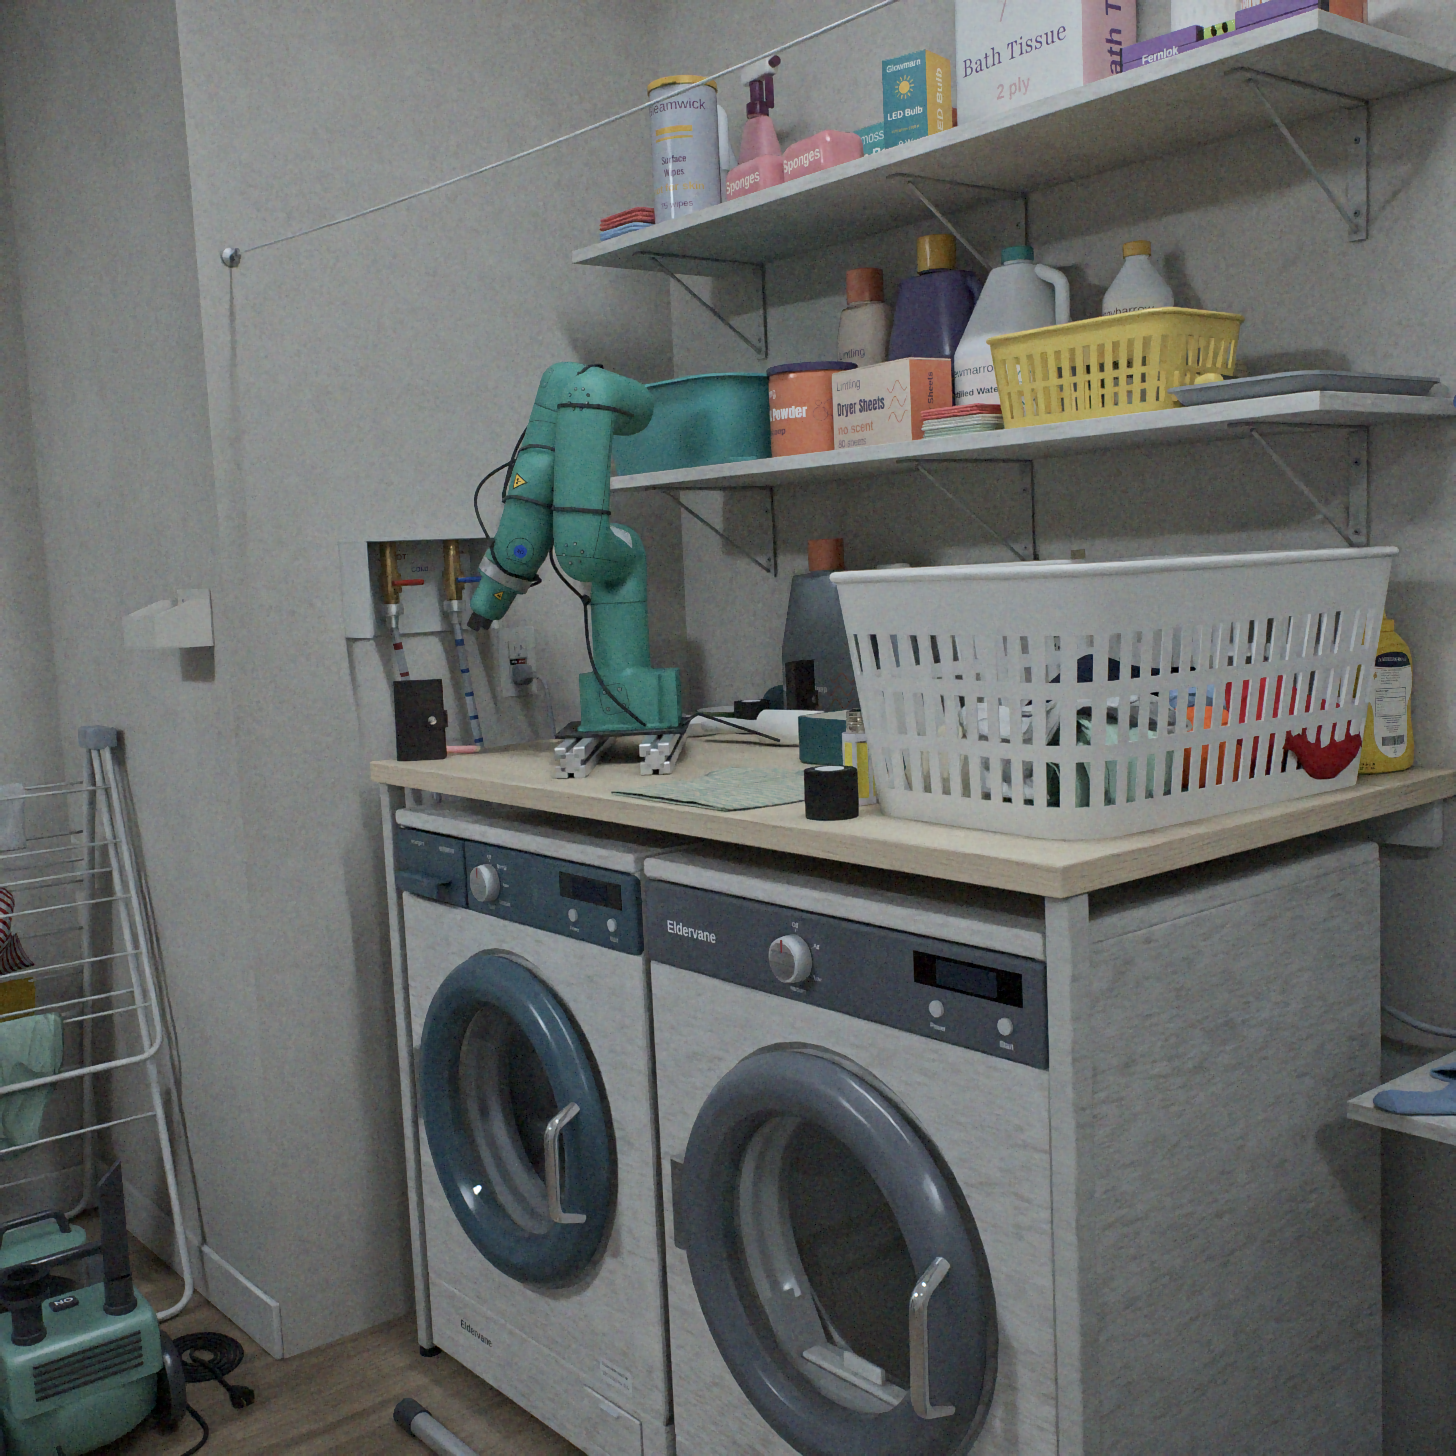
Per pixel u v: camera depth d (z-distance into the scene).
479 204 2.555
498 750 2.417
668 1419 1.958
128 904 2.807
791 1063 1.643
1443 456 1.768
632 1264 1.972
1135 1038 1.489
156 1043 2.643
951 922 1.482
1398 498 1.813
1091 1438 1.425
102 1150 3.080
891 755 1.623
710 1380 1.868
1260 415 1.616
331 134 2.391
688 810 1.753
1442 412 1.718
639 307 2.763
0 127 2.886
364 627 2.393
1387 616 1.838
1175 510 2.044
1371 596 1.663
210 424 2.299
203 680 2.422
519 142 2.596
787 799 1.774
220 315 2.299
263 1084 2.405
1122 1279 1.497
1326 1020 1.702
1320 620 1.903
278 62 2.334
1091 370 1.797
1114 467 2.110
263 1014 2.399
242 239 2.314
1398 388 1.694
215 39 2.274
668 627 2.841
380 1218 2.542
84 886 2.826
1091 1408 1.423
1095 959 1.445
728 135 2.509
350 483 2.441
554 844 2.006
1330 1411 1.751
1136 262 1.969
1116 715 1.563
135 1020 2.843
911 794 1.611
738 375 2.295
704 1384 1.878
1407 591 1.816
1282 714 1.600
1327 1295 1.734
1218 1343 1.605
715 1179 1.767
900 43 2.326
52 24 2.636
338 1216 2.495
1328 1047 1.708
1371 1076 1.768
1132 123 1.839
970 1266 1.491
